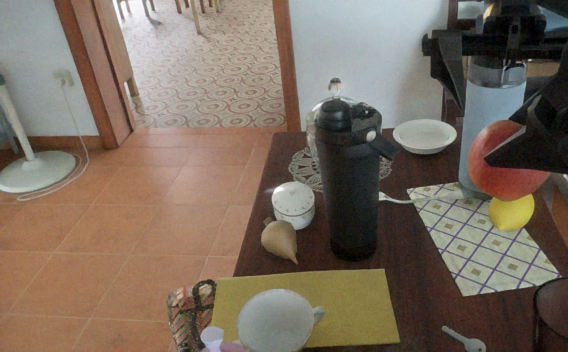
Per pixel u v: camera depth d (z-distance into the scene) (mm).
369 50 2445
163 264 2108
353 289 734
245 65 3850
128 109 3055
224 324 704
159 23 4941
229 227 2264
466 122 825
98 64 2774
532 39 548
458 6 2284
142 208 2450
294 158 1048
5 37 2701
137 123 3209
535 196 873
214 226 2280
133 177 2688
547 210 842
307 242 830
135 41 4555
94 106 2821
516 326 662
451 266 755
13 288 2081
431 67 569
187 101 3413
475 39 546
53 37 2660
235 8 5127
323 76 2548
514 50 530
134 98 3532
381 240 818
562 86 459
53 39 2666
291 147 1086
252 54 4027
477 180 468
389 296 719
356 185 701
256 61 3896
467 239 799
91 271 2118
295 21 2425
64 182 2712
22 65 2775
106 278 2075
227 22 4772
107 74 2859
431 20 2332
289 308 666
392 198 905
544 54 535
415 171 968
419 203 883
